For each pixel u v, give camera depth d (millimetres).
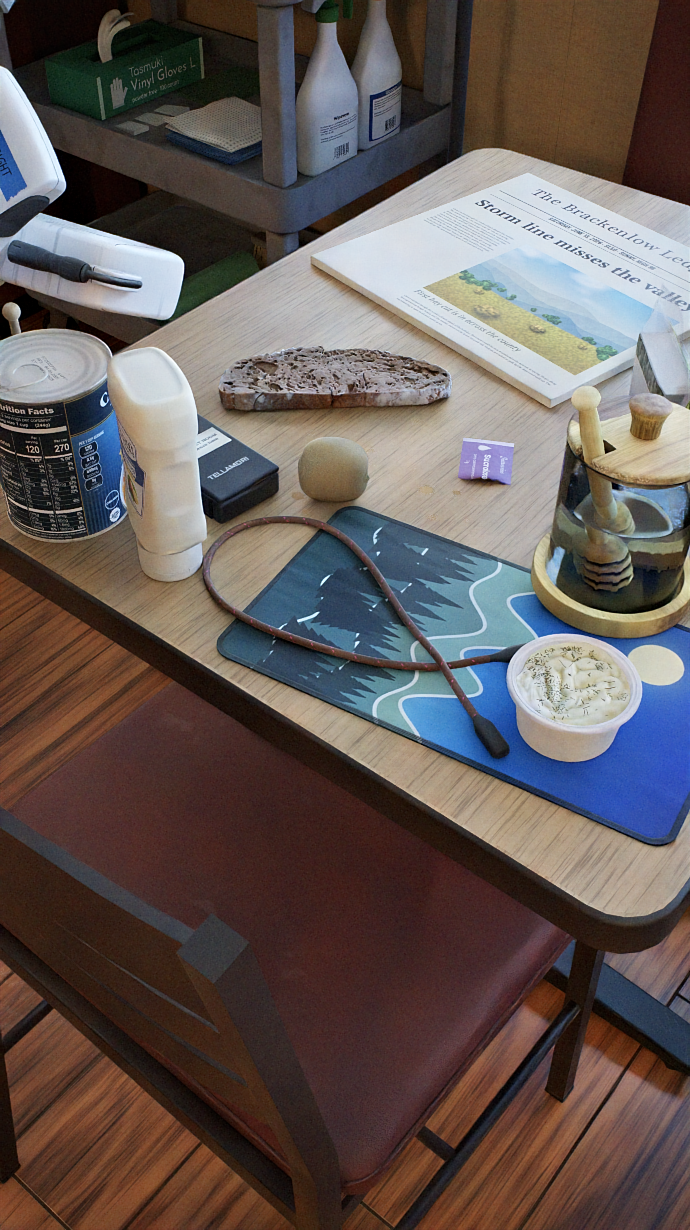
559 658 695
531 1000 1383
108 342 2407
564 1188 1233
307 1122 649
